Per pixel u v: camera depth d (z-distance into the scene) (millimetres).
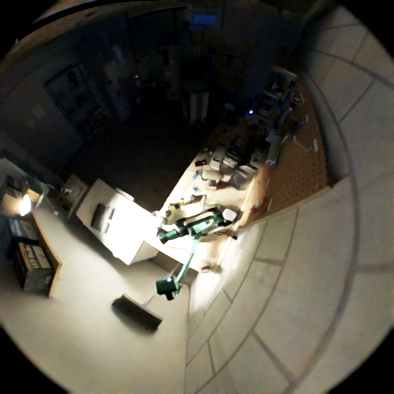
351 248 112
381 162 82
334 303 88
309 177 300
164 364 240
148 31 1687
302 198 302
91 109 2129
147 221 1041
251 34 1269
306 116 415
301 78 566
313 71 409
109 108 2308
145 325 448
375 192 92
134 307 504
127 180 2107
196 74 2313
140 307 506
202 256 912
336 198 191
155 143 2423
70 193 1001
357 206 129
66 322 180
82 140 2394
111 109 2316
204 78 2387
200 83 1926
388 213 60
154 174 2163
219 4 843
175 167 2226
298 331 109
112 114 2486
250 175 1182
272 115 1484
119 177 2124
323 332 69
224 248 920
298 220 309
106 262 857
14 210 263
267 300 246
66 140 1967
